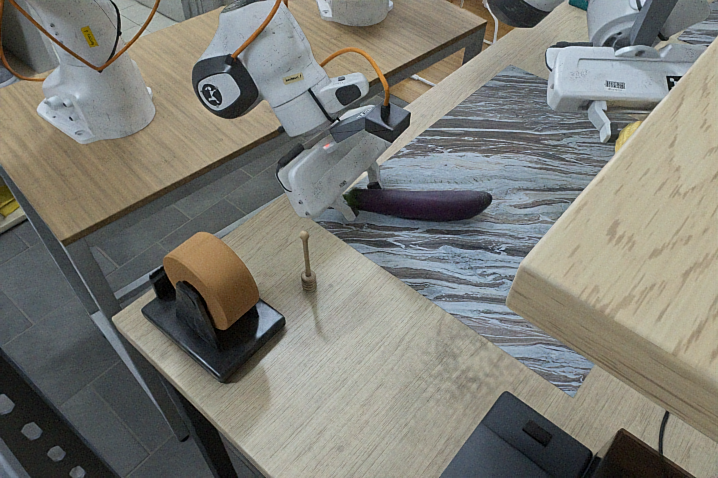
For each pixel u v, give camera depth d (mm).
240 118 1069
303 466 592
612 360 137
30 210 1277
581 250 143
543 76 1097
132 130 1025
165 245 1953
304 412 632
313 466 593
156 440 1505
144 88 1052
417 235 811
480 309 729
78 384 1603
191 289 597
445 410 638
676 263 141
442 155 930
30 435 1504
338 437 614
